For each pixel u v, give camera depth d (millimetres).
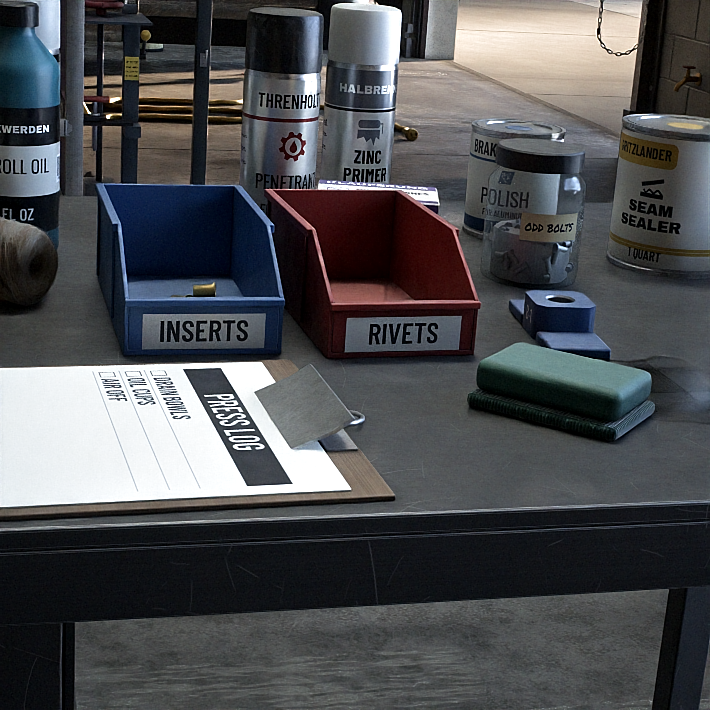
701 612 1678
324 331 1016
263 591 769
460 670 2446
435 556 788
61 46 4693
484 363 933
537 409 917
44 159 1194
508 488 817
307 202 1172
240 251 1142
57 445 821
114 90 8266
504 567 800
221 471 801
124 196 1147
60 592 742
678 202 1273
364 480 806
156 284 1147
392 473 827
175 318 990
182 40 7054
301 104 1258
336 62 1354
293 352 1022
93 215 1371
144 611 757
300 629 2543
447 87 9300
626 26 14441
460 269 1056
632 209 1296
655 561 822
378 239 1198
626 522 810
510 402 926
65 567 739
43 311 1074
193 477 791
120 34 6980
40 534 730
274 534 761
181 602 760
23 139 1179
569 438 898
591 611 2677
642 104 7140
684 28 6799
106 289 1097
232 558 759
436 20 10633
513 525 793
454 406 939
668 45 6955
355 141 1362
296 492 782
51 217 1216
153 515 753
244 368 968
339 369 993
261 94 1254
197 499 767
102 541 739
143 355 994
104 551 741
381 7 1355
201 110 5491
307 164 1281
